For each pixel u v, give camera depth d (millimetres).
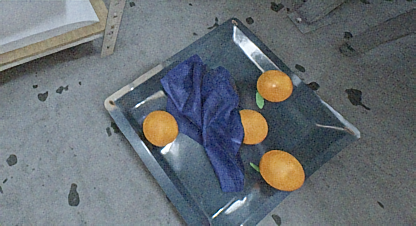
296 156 737
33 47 717
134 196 697
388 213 709
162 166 711
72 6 723
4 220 668
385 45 904
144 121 735
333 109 782
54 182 707
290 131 774
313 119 787
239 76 845
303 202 702
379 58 884
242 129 703
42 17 696
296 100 807
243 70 854
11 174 713
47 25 696
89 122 776
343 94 828
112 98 782
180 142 756
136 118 782
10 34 678
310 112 791
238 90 825
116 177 716
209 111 746
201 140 756
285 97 762
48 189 700
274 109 801
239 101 810
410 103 825
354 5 972
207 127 742
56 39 729
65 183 707
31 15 691
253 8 958
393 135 785
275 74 771
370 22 942
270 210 669
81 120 777
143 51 876
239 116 720
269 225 677
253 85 833
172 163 732
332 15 952
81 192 699
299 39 908
